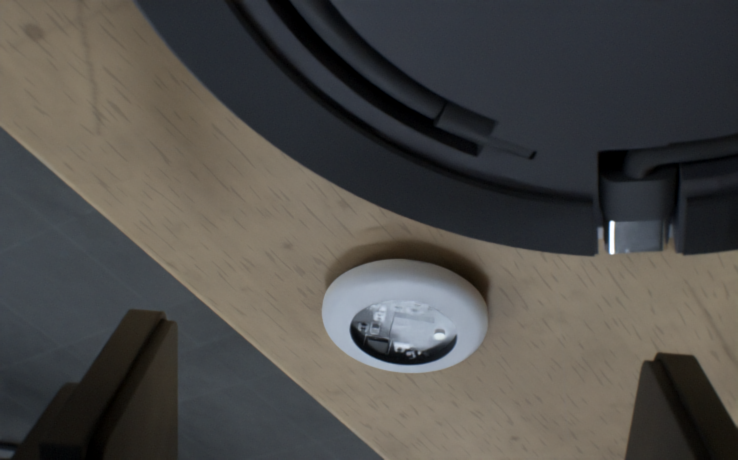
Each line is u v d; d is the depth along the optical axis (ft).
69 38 0.478
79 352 5.406
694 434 0.405
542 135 0.352
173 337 0.475
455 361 0.610
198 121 0.511
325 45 0.345
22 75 0.500
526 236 0.387
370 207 0.547
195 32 0.328
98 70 0.492
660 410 0.439
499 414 0.695
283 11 0.329
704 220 0.370
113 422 0.383
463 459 0.748
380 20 0.321
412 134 0.357
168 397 0.474
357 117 0.354
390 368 0.621
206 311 4.997
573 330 0.613
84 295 4.999
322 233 0.568
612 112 0.340
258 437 5.915
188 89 0.495
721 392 0.647
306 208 0.553
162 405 0.462
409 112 0.361
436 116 0.360
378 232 0.562
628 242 0.395
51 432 0.366
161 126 0.517
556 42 0.321
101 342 5.309
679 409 0.424
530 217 0.378
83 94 0.505
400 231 0.560
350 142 0.358
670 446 0.421
